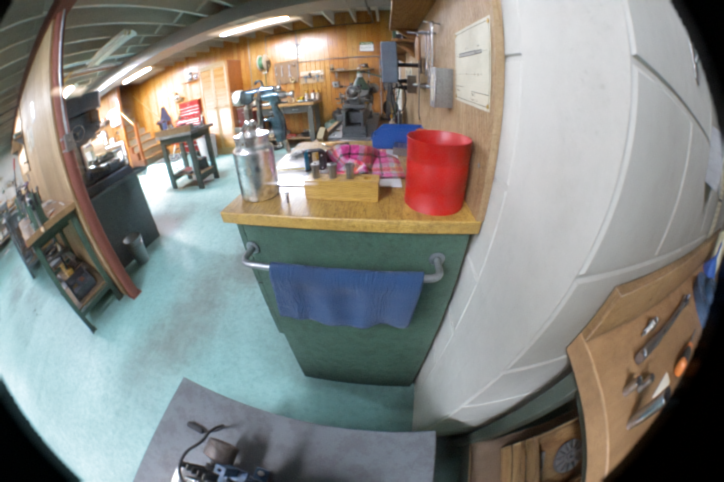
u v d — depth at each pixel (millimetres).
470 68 390
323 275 455
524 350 207
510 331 251
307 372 896
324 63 4053
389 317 482
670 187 70
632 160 86
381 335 645
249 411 357
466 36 375
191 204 2654
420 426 554
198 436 269
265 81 4369
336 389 866
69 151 763
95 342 819
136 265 1607
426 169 416
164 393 712
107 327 969
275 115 479
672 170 62
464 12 354
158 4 1337
